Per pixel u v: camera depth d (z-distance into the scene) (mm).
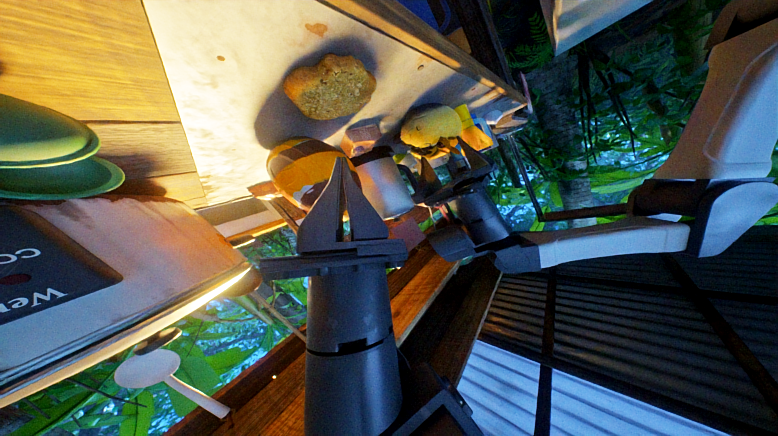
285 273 97
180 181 229
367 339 105
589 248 267
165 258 174
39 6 63
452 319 708
